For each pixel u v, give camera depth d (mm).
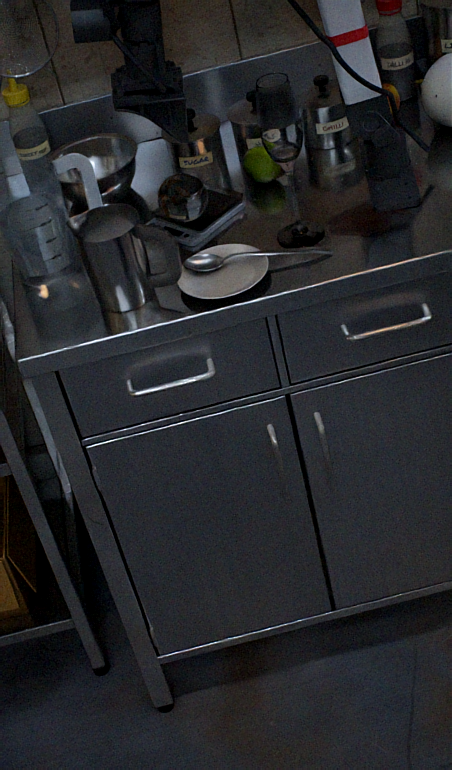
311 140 2032
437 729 2166
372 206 1877
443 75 1931
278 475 2000
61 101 2124
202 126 1998
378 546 2133
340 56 1766
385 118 1837
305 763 2164
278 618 2201
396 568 2173
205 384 1867
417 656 2291
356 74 1782
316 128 2010
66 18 2040
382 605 2224
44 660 2451
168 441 1921
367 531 2108
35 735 2318
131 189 2053
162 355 1823
